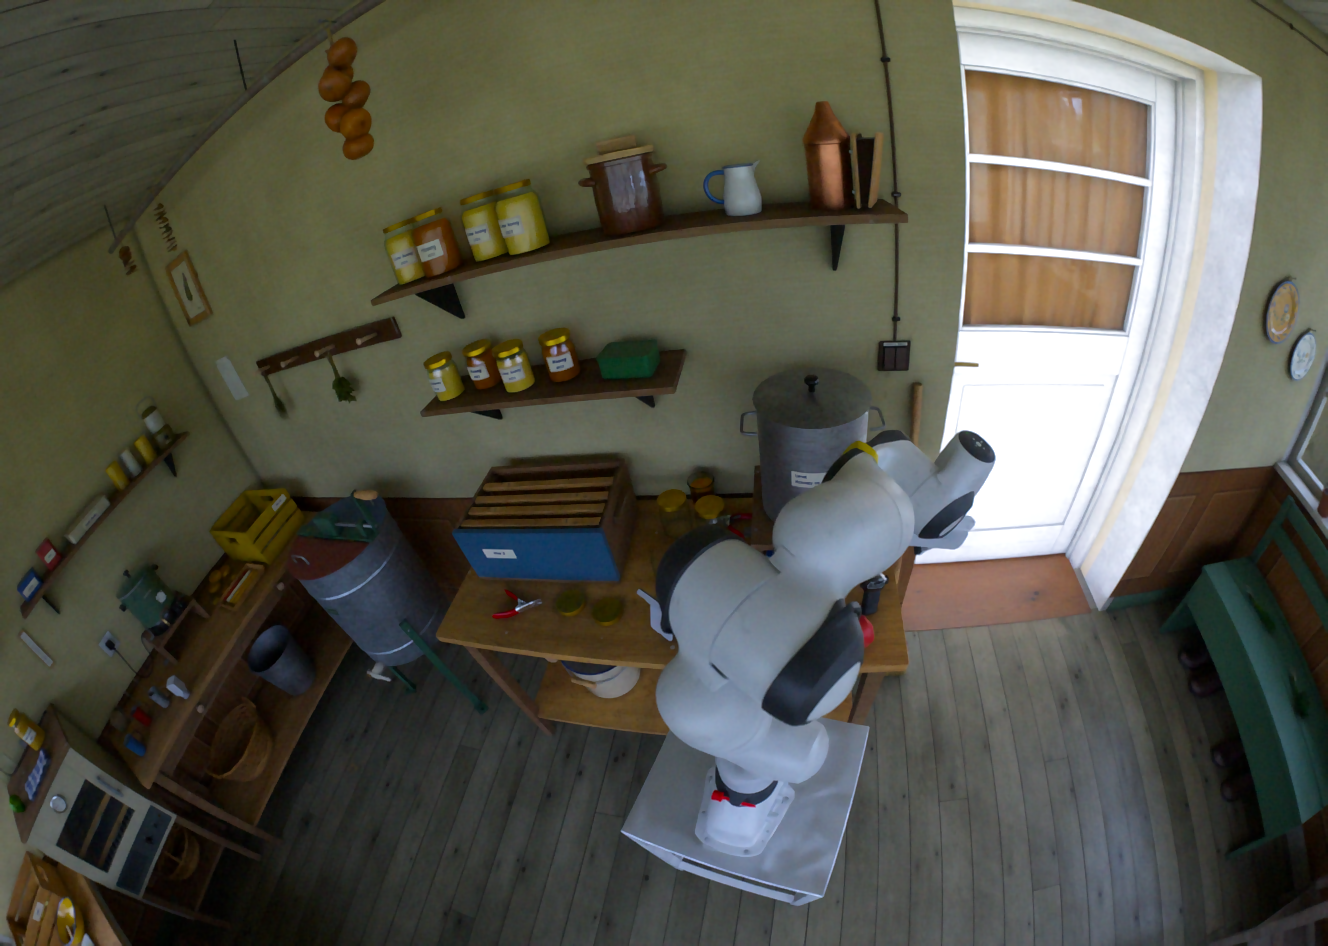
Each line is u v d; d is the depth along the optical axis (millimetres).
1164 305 1017
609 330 1222
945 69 672
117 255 1120
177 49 444
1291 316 580
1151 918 525
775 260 1032
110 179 733
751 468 1416
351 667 2130
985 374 1435
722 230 833
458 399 1257
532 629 1222
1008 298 1302
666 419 1364
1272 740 513
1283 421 775
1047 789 1096
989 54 814
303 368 1494
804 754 557
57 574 830
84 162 527
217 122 694
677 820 810
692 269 1084
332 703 1952
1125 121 794
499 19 754
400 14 739
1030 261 1194
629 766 1594
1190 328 930
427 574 1716
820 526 400
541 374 1266
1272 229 497
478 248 994
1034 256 1185
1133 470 1344
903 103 746
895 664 942
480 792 1561
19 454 756
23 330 728
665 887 1208
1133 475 1344
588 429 1436
